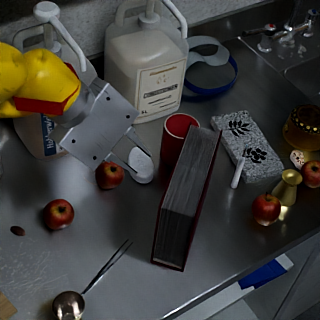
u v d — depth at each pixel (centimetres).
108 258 105.4
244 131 129.6
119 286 101.6
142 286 102.1
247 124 131.5
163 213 93.6
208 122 133.7
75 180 117.4
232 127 130.2
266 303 175.2
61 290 99.9
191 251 108.3
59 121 82.0
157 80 122.1
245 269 106.9
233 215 115.4
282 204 118.0
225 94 141.4
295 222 115.8
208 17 148.8
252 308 184.6
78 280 101.6
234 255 108.7
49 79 76.3
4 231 107.1
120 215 112.5
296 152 126.6
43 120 110.2
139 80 119.7
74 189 115.8
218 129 129.6
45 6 101.4
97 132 86.5
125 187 117.5
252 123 131.8
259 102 140.6
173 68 122.0
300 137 128.3
